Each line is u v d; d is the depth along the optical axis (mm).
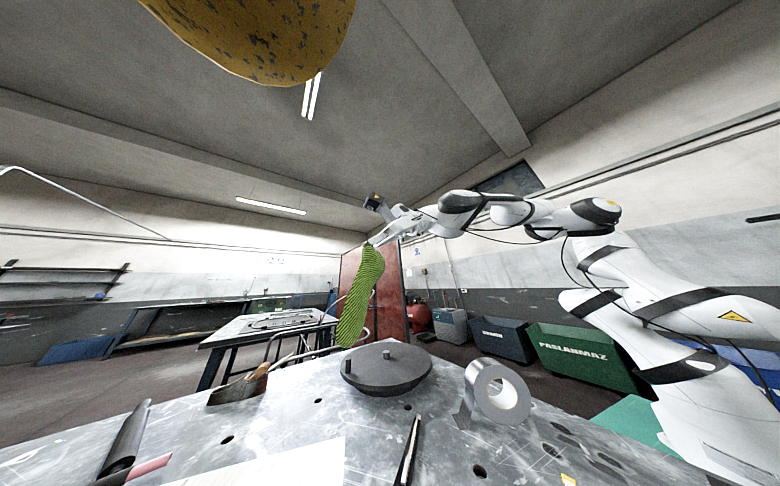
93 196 2999
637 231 1446
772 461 213
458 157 2800
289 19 244
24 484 184
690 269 1222
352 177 3204
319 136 2309
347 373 335
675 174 1357
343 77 1669
